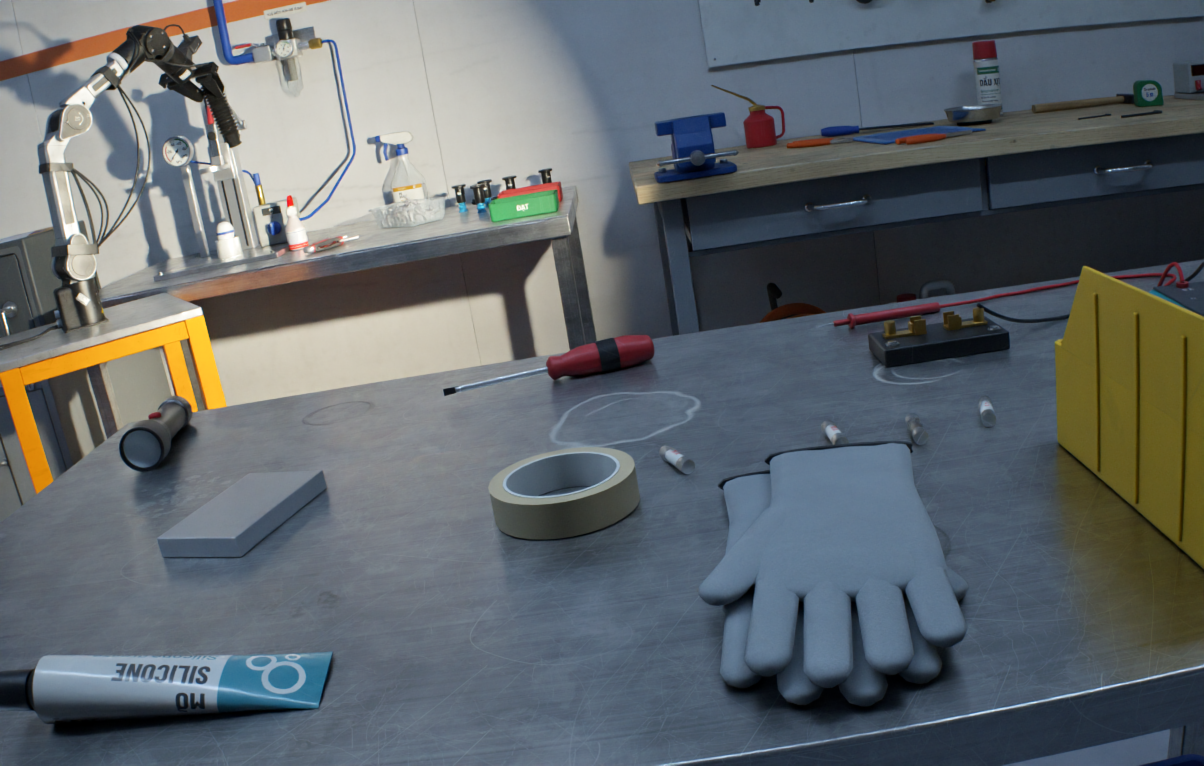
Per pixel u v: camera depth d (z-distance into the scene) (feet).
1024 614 1.537
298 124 9.147
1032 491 1.939
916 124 8.711
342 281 9.582
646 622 1.719
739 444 2.443
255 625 1.917
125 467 3.064
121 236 9.424
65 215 6.278
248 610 1.984
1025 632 1.489
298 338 9.739
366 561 2.130
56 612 2.096
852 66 9.030
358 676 1.685
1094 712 1.337
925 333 2.885
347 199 9.357
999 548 1.750
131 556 2.348
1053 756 5.238
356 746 1.489
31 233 8.130
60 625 2.030
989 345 2.800
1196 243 9.499
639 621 1.726
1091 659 1.390
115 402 7.885
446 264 9.545
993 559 1.718
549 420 2.847
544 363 3.440
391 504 2.423
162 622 1.983
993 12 8.810
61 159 6.216
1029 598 1.578
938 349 2.803
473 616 1.832
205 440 3.208
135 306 6.962
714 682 1.516
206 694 1.608
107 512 2.682
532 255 9.528
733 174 7.061
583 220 9.436
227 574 2.168
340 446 2.920
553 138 9.215
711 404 2.759
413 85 9.061
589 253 9.526
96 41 8.873
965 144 6.997
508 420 2.905
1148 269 3.422
